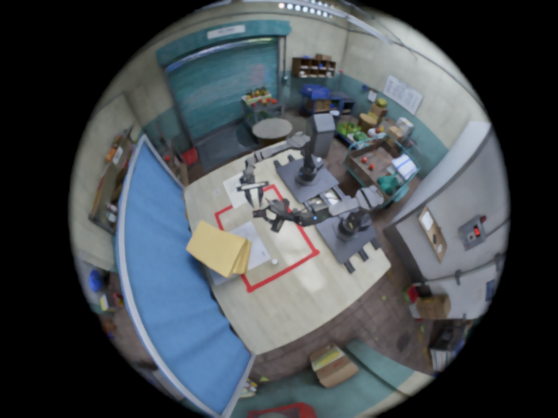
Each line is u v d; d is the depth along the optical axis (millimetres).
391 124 2540
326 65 2160
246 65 1688
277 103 2135
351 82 2669
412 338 1085
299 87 2799
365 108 2949
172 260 576
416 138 2144
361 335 1306
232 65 1548
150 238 443
